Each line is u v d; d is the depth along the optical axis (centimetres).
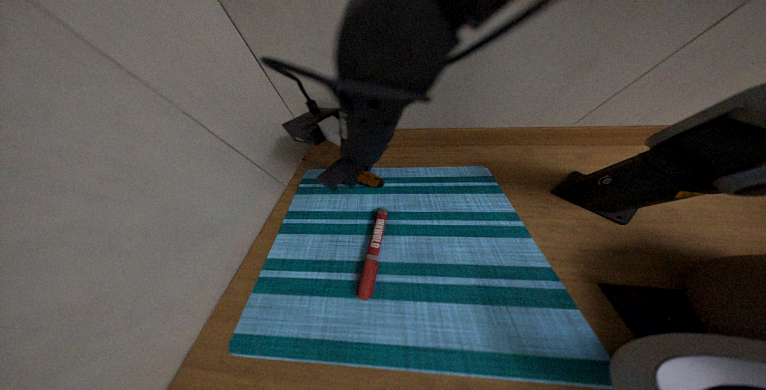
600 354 13.9
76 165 9.9
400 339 15.3
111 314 11.5
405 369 14.1
